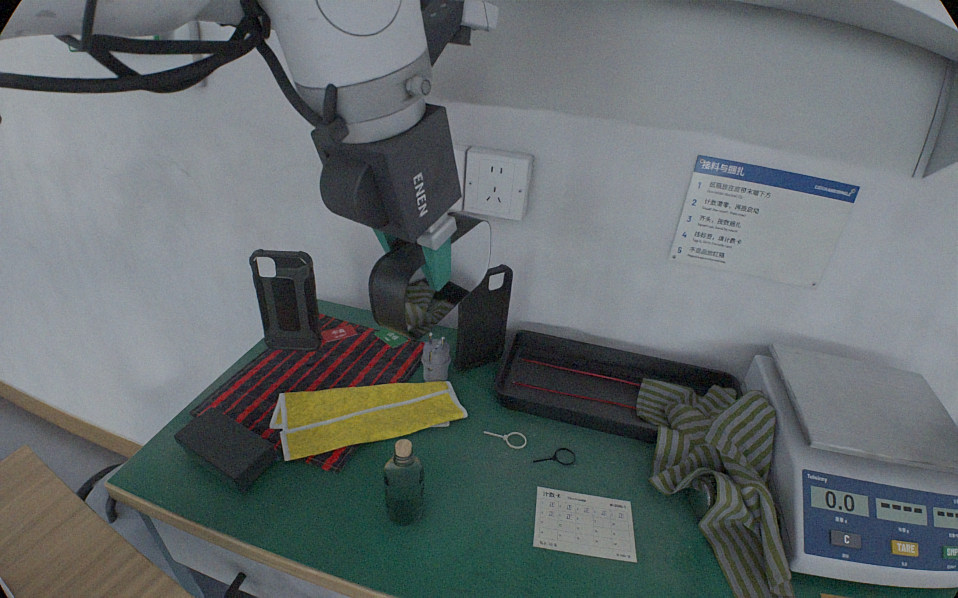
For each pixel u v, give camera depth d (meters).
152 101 0.748
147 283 0.972
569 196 0.653
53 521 0.403
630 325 0.726
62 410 1.397
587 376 0.700
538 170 0.647
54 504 0.419
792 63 0.504
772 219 0.593
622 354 0.705
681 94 0.555
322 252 0.809
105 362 1.176
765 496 0.453
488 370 0.698
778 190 0.574
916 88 0.473
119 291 1.014
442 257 0.345
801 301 0.637
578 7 0.537
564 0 0.537
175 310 0.989
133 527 0.761
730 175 0.582
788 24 0.486
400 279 0.335
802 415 0.505
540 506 0.505
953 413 0.647
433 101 0.637
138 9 0.163
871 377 0.574
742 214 0.601
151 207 0.864
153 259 0.931
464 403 0.634
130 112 0.770
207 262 0.893
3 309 1.227
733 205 0.598
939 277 0.564
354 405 0.601
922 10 0.260
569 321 0.750
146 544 0.754
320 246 0.804
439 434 0.584
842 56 0.484
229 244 0.856
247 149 0.747
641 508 0.512
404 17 0.222
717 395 0.638
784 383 0.563
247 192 0.789
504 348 0.749
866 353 0.645
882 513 0.438
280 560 0.432
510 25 0.566
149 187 0.841
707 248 0.635
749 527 0.467
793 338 0.666
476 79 0.609
